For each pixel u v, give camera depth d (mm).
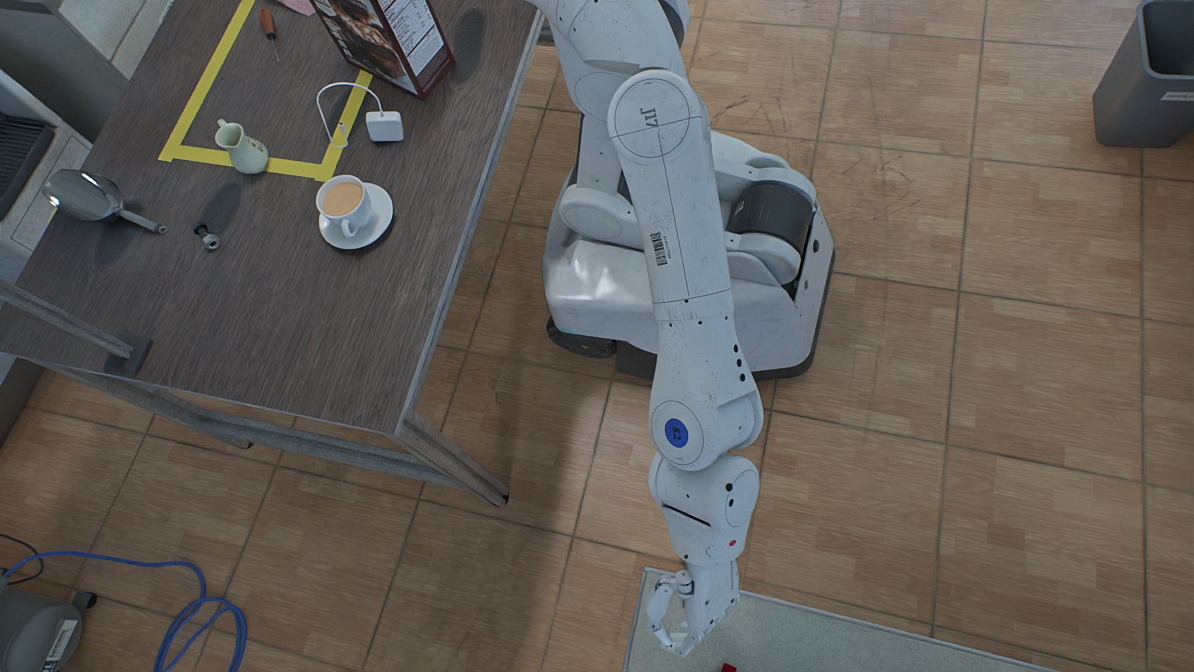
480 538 1821
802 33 2270
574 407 1916
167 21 1564
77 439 2071
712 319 726
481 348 2014
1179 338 1785
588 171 1485
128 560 1834
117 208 1350
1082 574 1624
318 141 1392
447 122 1369
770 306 1567
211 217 1357
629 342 1711
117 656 1831
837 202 2039
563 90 2310
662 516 1784
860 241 1986
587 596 1738
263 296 1279
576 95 1221
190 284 1308
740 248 1519
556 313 1657
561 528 1805
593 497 1823
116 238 1367
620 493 1818
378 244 1288
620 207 1549
